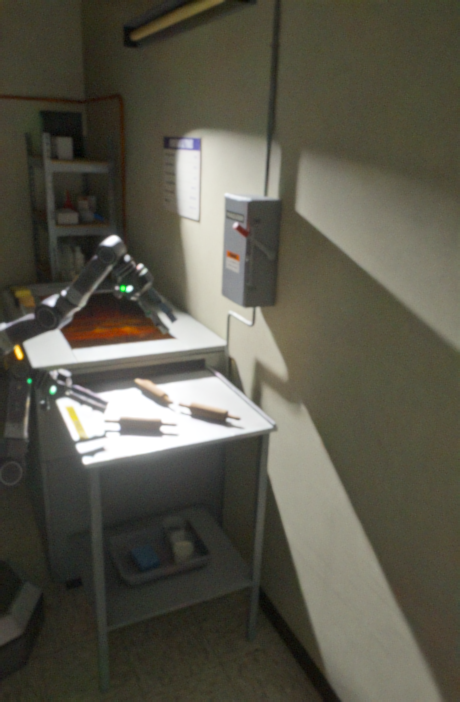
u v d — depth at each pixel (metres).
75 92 4.099
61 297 1.775
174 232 2.822
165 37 2.565
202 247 2.530
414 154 1.338
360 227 1.545
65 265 3.815
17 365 1.741
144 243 3.278
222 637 2.273
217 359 2.375
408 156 1.356
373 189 1.480
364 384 1.611
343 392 1.706
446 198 1.269
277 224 1.896
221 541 2.362
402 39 1.329
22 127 4.031
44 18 3.866
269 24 1.829
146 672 2.109
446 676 1.452
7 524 2.872
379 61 1.405
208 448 2.511
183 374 2.309
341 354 1.692
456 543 1.366
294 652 2.190
